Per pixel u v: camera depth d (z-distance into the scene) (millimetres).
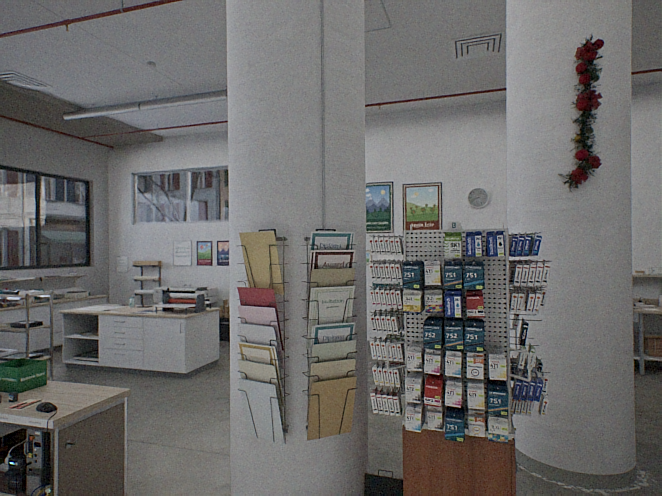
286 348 2462
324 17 2506
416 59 5624
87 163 9303
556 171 3344
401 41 5136
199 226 9081
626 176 3340
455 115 7474
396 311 2518
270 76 2480
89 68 5845
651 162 6598
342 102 2569
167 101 6748
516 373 2407
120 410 2581
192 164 9133
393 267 2391
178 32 4890
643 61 5817
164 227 9354
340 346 2412
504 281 2193
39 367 2704
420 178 7658
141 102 6935
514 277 2208
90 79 6216
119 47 5247
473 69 5963
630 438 3334
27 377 2633
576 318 3285
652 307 6299
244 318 2430
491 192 7293
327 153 2509
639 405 4956
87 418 2365
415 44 5215
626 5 3340
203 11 4467
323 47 2488
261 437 2449
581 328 3275
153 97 6938
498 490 2183
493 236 2065
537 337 3448
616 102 3286
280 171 2467
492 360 2019
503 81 6407
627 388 3320
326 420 2432
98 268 9541
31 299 7555
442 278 2287
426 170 7626
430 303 2157
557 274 3342
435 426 2164
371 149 7933
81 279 9131
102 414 2458
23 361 2809
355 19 2667
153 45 5196
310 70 2477
